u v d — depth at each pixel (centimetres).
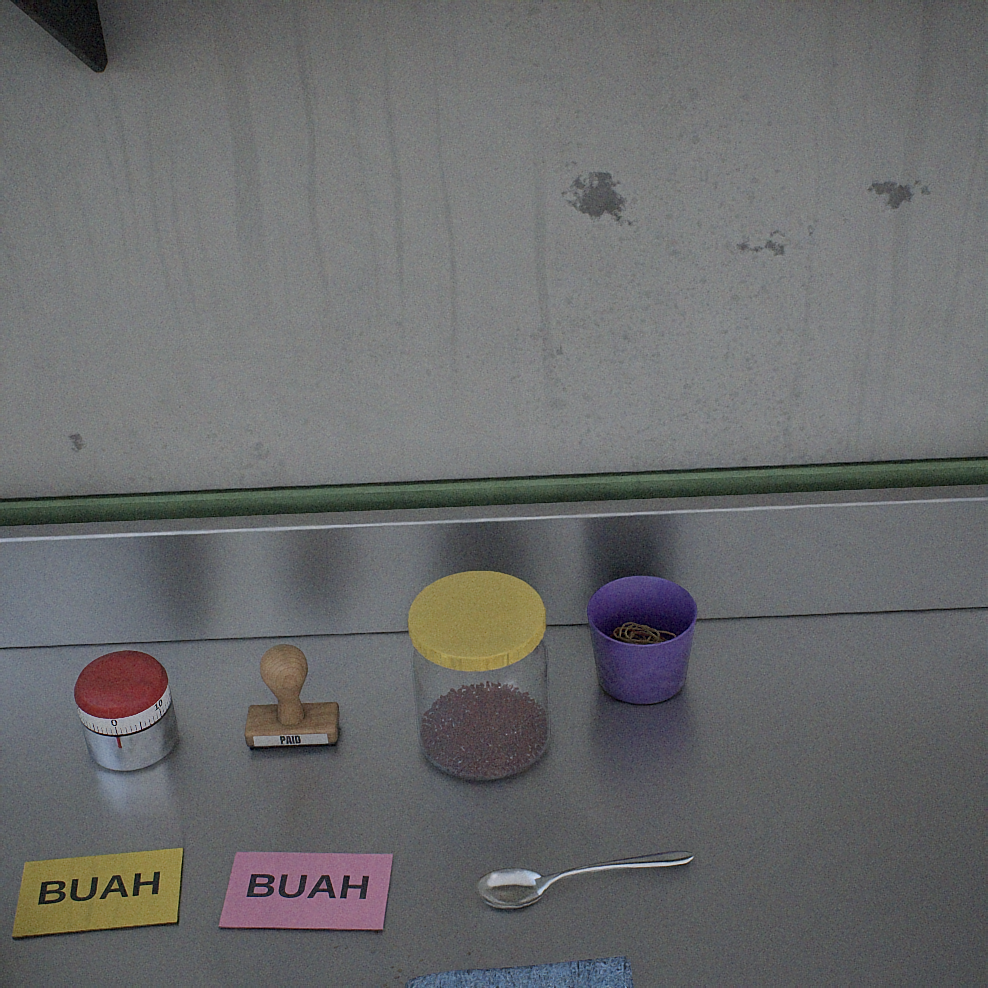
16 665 127.2
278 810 114.3
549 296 116.6
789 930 104.5
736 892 107.0
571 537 123.1
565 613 127.1
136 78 107.4
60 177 111.3
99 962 104.9
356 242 114.2
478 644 109.9
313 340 118.5
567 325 118.0
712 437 123.4
